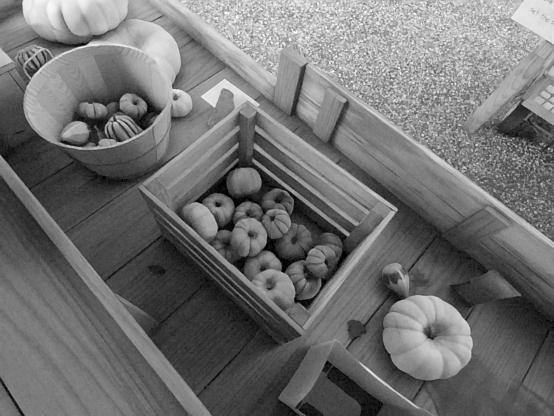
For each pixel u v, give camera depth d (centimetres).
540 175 216.7
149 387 49.3
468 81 250.3
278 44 253.0
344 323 91.9
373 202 77.0
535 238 82.7
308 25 264.4
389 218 73.1
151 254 96.3
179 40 135.4
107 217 100.3
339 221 93.2
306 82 107.1
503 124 219.1
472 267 101.6
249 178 96.2
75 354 50.5
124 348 51.3
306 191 94.3
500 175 214.0
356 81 241.9
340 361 76.0
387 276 92.7
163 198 74.9
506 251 91.8
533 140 229.6
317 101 108.9
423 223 107.4
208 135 79.4
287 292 79.6
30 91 89.5
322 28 263.8
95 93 108.3
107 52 99.9
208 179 95.2
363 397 84.3
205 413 46.5
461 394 86.1
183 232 71.7
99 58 100.9
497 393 86.8
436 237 105.4
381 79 243.9
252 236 88.7
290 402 68.0
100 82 106.7
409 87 243.1
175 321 88.9
